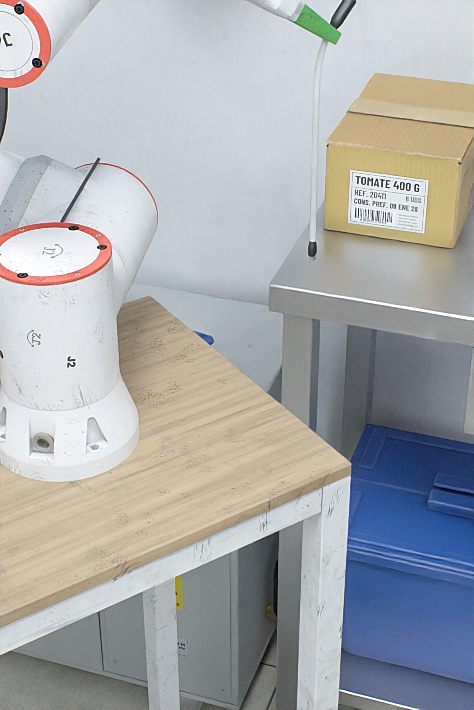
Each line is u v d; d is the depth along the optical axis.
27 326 1.182
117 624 2.106
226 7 1.914
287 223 2.070
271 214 2.072
